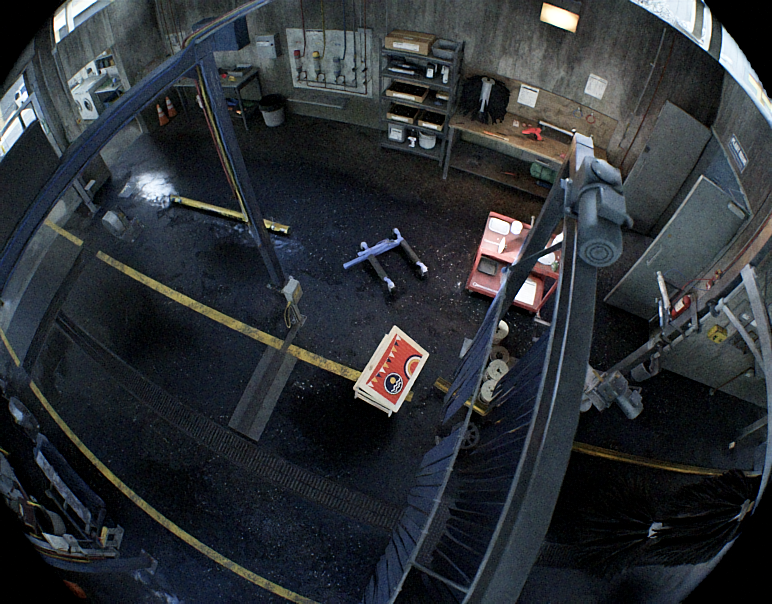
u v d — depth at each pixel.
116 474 2.764
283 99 5.057
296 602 2.317
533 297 3.686
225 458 2.999
